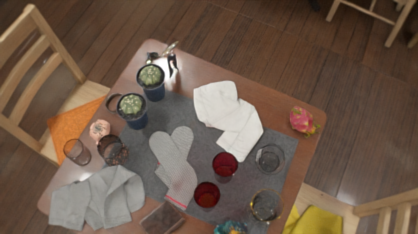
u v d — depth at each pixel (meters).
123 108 1.057
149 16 2.333
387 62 2.176
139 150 1.148
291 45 2.227
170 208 1.056
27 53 1.242
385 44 2.219
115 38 2.259
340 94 2.078
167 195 1.070
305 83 2.110
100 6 2.378
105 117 1.203
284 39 2.247
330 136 1.966
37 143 1.426
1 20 2.350
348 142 1.949
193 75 1.270
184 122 1.189
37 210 1.796
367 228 1.747
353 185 1.846
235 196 1.083
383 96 2.072
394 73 2.141
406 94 2.078
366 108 2.038
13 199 1.819
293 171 1.119
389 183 1.846
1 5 2.397
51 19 2.338
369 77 2.128
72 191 1.055
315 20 2.315
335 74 2.137
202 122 1.188
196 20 2.314
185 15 2.333
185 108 1.210
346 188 1.839
